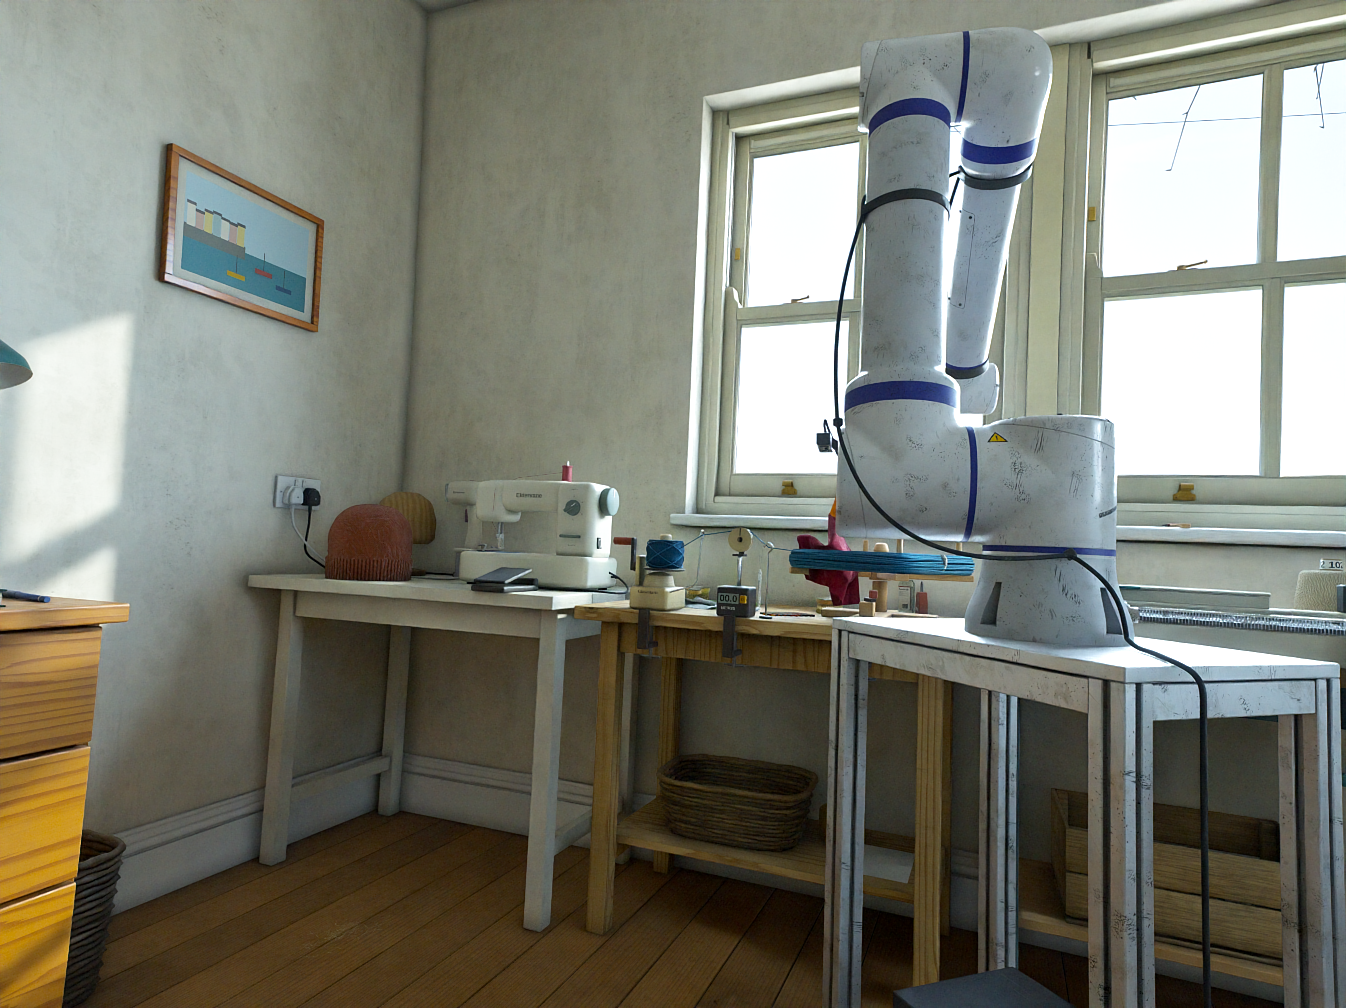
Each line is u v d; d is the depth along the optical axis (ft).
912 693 6.521
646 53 7.841
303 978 5.161
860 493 3.463
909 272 3.638
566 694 7.721
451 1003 4.935
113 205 5.866
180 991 4.996
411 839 7.520
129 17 5.973
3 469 5.271
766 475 7.498
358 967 5.310
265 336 7.029
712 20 7.595
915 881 5.049
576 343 7.933
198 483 6.482
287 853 7.110
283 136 7.181
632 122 7.852
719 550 7.226
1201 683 2.566
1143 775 2.583
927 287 3.633
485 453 8.260
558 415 7.959
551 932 5.849
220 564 6.675
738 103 7.669
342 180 7.803
